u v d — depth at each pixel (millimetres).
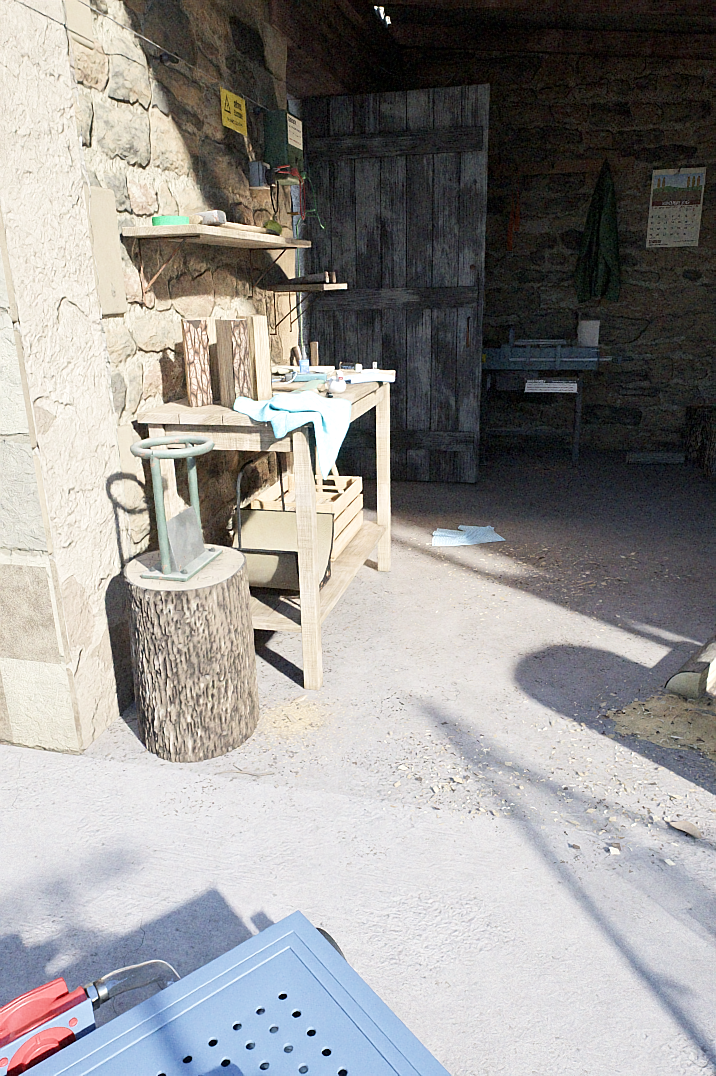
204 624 1787
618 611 2689
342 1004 1043
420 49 4740
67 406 1798
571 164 4701
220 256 2603
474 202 3930
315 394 2169
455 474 4399
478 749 1916
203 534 2591
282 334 3200
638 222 4740
